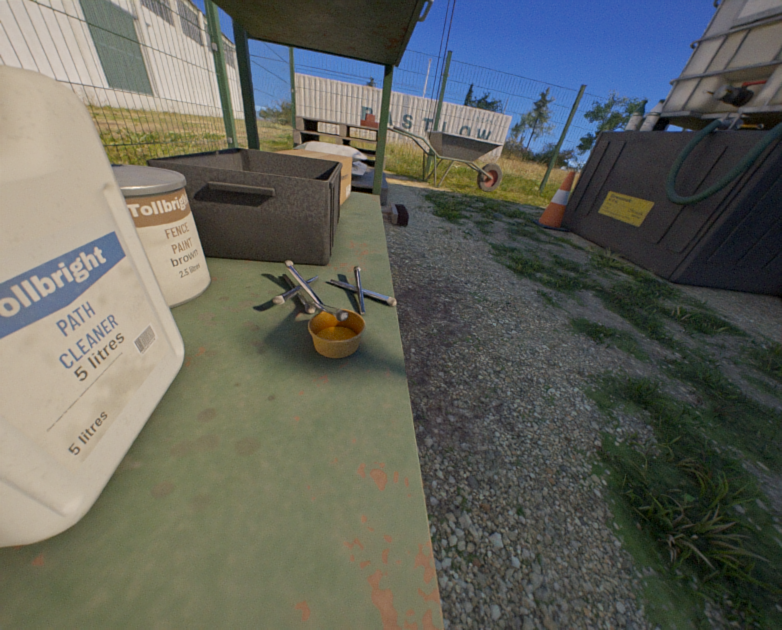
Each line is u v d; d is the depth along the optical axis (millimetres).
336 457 242
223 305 402
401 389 320
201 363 306
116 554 167
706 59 1601
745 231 1344
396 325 426
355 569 180
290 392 292
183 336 336
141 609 150
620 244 1865
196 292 405
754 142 1216
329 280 516
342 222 843
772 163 1160
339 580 174
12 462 135
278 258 538
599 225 2046
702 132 1374
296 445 245
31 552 161
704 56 1611
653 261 1639
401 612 166
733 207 1280
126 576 159
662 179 1612
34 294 141
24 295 137
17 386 134
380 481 230
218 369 303
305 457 237
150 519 184
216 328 358
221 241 504
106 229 187
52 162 149
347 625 158
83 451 172
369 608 165
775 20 1297
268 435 249
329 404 288
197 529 184
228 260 524
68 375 161
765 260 1481
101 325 185
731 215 1297
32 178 139
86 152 169
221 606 156
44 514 148
